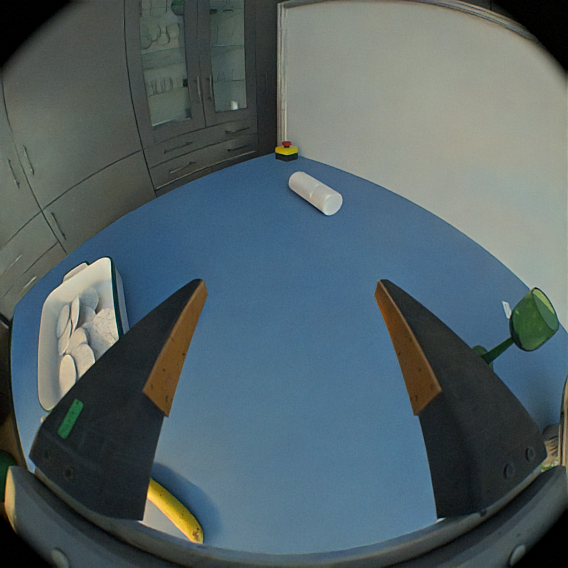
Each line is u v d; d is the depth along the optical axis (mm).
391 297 86
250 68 849
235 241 487
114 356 57
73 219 718
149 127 756
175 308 80
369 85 466
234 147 1201
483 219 470
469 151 388
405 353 69
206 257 455
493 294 395
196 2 317
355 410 269
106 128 593
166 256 461
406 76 363
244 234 502
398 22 217
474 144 361
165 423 250
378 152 625
